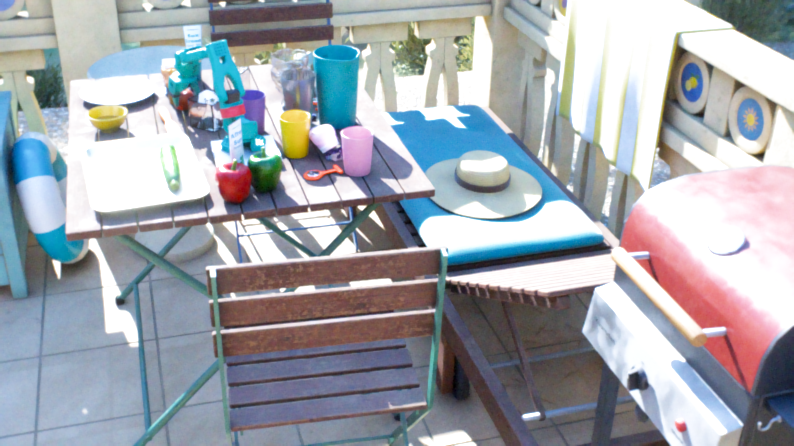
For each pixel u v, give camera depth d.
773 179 1.706
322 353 2.060
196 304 3.037
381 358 2.043
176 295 3.081
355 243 3.327
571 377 2.735
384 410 1.898
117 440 2.481
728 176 1.712
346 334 1.777
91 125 2.460
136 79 2.705
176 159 2.195
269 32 3.297
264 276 1.657
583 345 2.871
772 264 1.463
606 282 1.948
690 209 1.629
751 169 1.740
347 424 2.547
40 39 3.190
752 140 2.282
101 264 3.242
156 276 3.180
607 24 2.791
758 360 1.388
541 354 2.829
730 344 1.449
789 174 1.733
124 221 2.015
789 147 2.049
